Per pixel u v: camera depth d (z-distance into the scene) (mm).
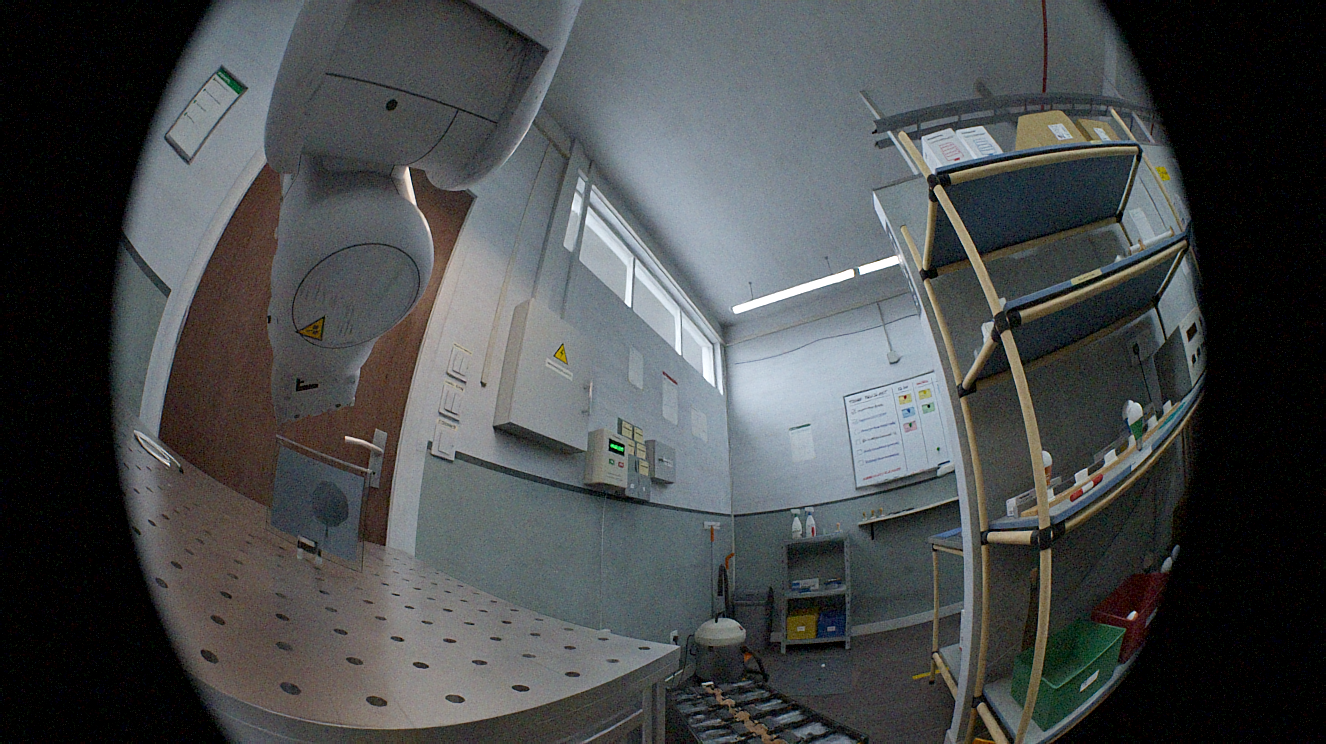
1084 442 467
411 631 195
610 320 1958
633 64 1546
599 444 1518
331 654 95
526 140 1573
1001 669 404
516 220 1440
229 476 314
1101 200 387
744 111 1773
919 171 1179
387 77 57
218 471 282
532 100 97
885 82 1417
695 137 1953
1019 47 723
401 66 58
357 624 156
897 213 1166
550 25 79
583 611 1279
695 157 2081
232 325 377
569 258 1737
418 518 816
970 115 1361
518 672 184
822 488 2699
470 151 102
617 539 1597
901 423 2479
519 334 1251
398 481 783
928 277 954
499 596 975
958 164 612
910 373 2572
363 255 87
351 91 50
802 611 2339
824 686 1329
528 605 1063
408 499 795
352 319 105
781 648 2066
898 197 1182
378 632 162
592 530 1467
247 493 357
